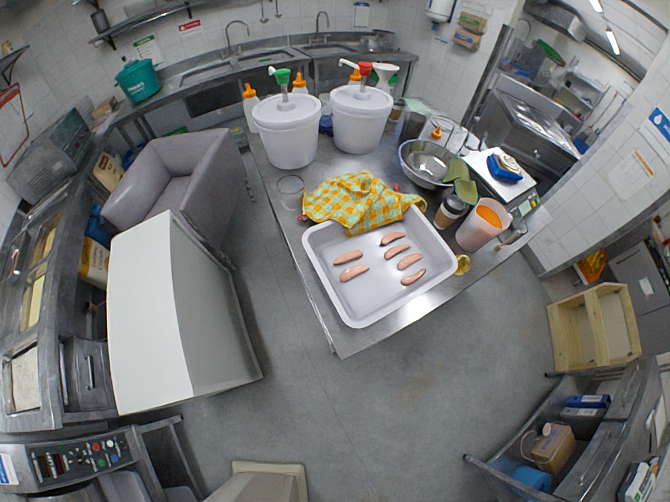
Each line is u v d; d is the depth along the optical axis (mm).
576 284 1433
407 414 1081
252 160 2037
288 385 1154
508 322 1340
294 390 1142
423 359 1239
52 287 461
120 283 624
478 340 1287
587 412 615
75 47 597
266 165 711
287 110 558
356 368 1214
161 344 543
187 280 797
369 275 531
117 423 859
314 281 522
